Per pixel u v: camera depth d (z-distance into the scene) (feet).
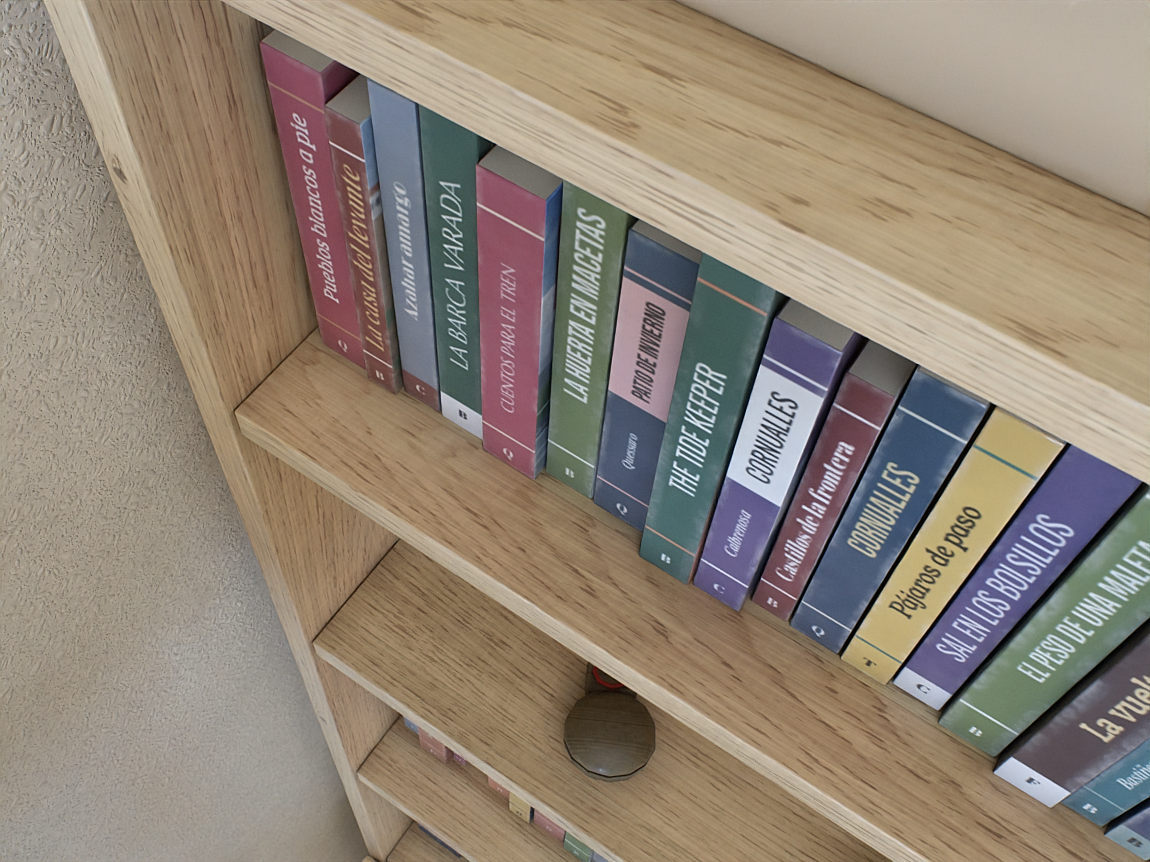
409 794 3.539
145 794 3.150
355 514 2.590
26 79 1.650
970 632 1.510
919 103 0.968
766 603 1.758
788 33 0.994
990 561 1.383
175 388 2.328
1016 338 0.858
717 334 1.318
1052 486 1.234
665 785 2.586
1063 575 1.344
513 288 1.524
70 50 1.358
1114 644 1.330
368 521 2.673
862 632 1.646
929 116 0.972
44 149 1.741
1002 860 1.592
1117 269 0.894
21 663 2.355
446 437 1.921
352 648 2.735
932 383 1.220
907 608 1.537
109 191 1.899
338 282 1.820
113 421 2.212
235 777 3.635
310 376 1.978
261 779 3.837
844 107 0.979
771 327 1.299
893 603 1.548
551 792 2.573
